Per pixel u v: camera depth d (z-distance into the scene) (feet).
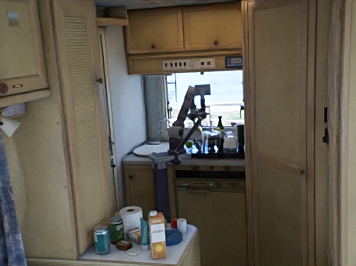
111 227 7.000
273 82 8.598
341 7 5.419
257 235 9.781
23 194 6.553
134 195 11.146
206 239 10.867
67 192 6.366
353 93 5.145
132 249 6.816
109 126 10.381
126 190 11.142
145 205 11.126
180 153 9.974
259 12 8.704
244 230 10.573
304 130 7.979
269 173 9.114
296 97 8.086
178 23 10.818
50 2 5.959
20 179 6.514
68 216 6.443
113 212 7.900
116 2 9.142
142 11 10.979
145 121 12.736
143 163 10.868
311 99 7.719
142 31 11.108
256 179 9.524
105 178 7.352
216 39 10.693
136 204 11.183
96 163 7.098
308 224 8.245
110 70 10.433
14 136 6.390
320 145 7.732
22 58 5.567
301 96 7.929
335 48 5.552
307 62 7.715
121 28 11.087
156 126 12.826
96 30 7.277
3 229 6.210
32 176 6.454
